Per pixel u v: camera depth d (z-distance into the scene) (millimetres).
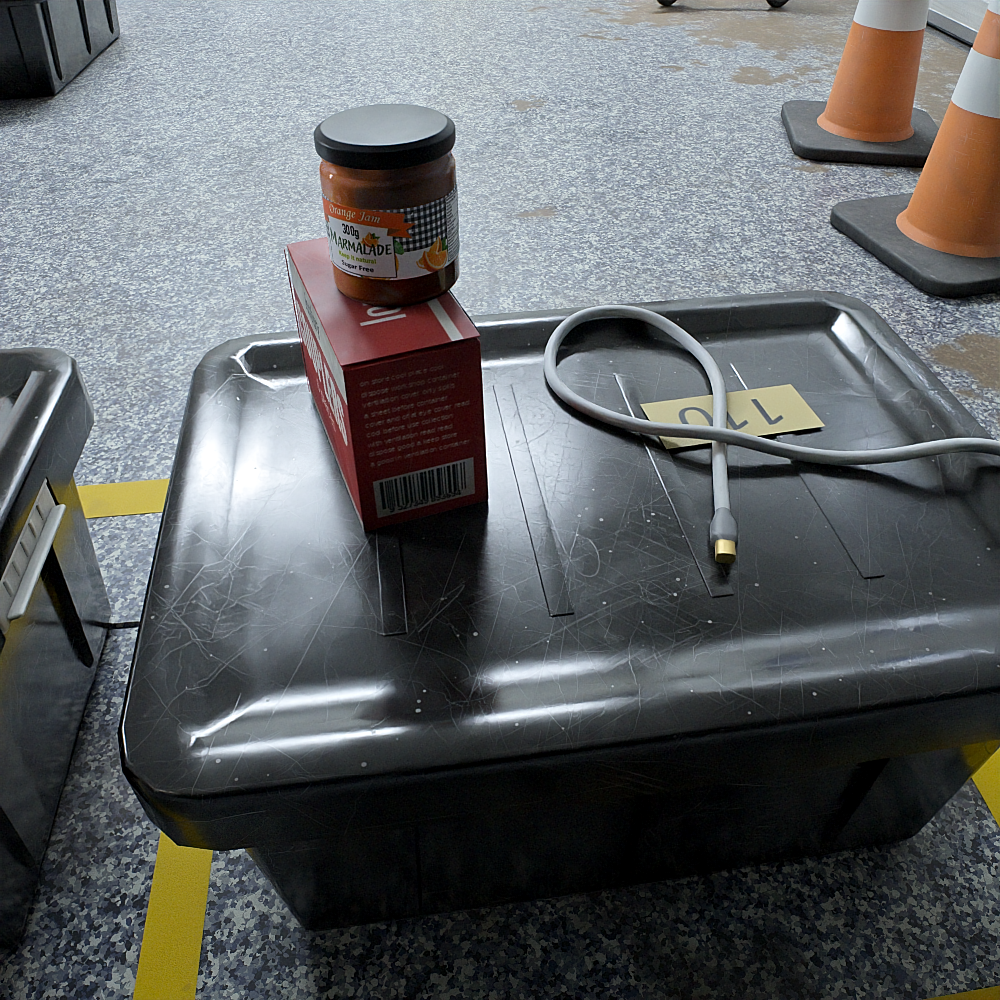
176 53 2015
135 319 1069
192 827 348
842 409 532
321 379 472
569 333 592
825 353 580
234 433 515
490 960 504
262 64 1922
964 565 432
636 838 460
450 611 413
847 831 499
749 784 444
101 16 2017
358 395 402
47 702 558
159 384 960
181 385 958
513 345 589
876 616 408
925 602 414
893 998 483
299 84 1799
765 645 396
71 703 602
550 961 504
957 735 385
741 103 1677
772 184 1369
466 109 1657
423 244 410
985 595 416
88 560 642
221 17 2284
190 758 344
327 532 455
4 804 473
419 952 508
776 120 1602
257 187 1380
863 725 366
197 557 429
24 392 540
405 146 379
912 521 456
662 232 1237
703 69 1854
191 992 490
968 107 1059
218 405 526
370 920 508
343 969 501
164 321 1064
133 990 491
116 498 816
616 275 1139
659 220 1267
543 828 446
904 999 483
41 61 1726
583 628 405
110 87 1820
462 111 1648
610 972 498
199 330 1047
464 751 346
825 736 367
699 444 507
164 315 1076
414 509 456
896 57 1385
